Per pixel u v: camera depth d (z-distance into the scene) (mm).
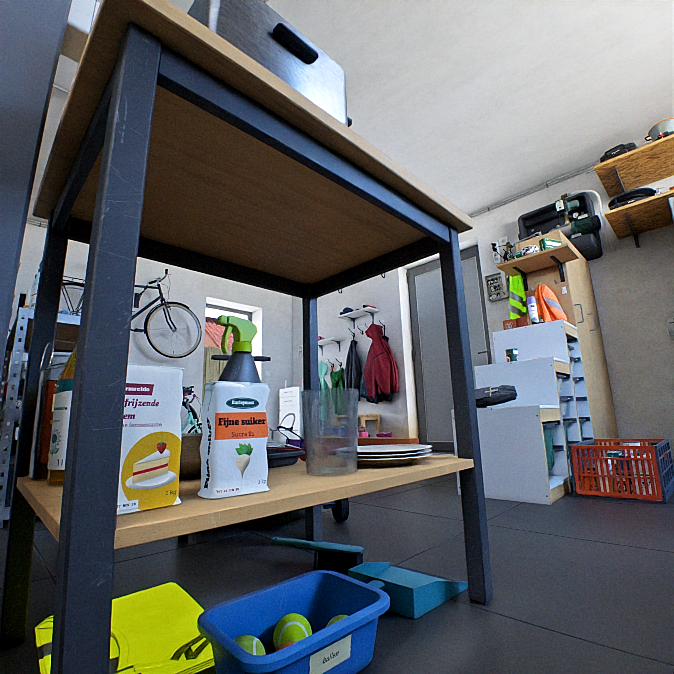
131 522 366
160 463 436
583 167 3416
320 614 702
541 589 827
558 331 2252
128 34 430
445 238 928
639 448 1575
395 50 2270
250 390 537
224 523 416
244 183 763
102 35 450
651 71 2405
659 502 1501
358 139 674
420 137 3017
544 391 1972
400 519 1478
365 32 2153
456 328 902
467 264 4387
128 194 401
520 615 722
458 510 1583
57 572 328
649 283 2964
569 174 3482
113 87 437
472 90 2572
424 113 2771
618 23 2092
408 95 2607
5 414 1484
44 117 569
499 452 1784
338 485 555
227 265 1127
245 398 527
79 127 595
